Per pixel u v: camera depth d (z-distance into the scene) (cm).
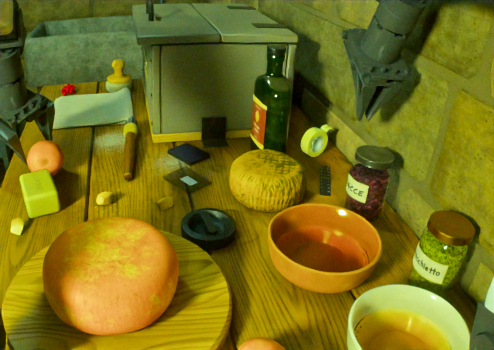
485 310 34.7
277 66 77.4
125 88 112.4
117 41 191.7
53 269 43.5
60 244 46.8
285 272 53.5
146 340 44.9
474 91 53.2
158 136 89.4
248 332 50.1
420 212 67.2
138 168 80.9
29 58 184.0
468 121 54.5
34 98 71.1
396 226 69.8
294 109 110.9
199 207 71.4
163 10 103.3
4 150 215.1
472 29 51.1
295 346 48.5
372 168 69.2
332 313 53.1
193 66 83.8
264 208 69.5
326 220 63.4
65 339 43.7
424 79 63.2
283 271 53.8
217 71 85.6
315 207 62.7
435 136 62.5
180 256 57.1
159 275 44.8
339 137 92.8
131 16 227.2
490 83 50.1
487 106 50.9
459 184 57.5
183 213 69.7
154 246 47.9
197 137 91.7
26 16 213.5
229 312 49.6
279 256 53.2
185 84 85.3
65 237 48.0
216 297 51.2
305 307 53.9
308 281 51.8
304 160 87.5
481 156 52.7
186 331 46.5
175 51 81.4
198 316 48.5
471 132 54.2
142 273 44.1
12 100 67.1
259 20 96.5
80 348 43.0
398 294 49.4
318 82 100.3
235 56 84.9
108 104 105.9
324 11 93.5
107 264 44.8
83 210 68.5
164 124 88.4
